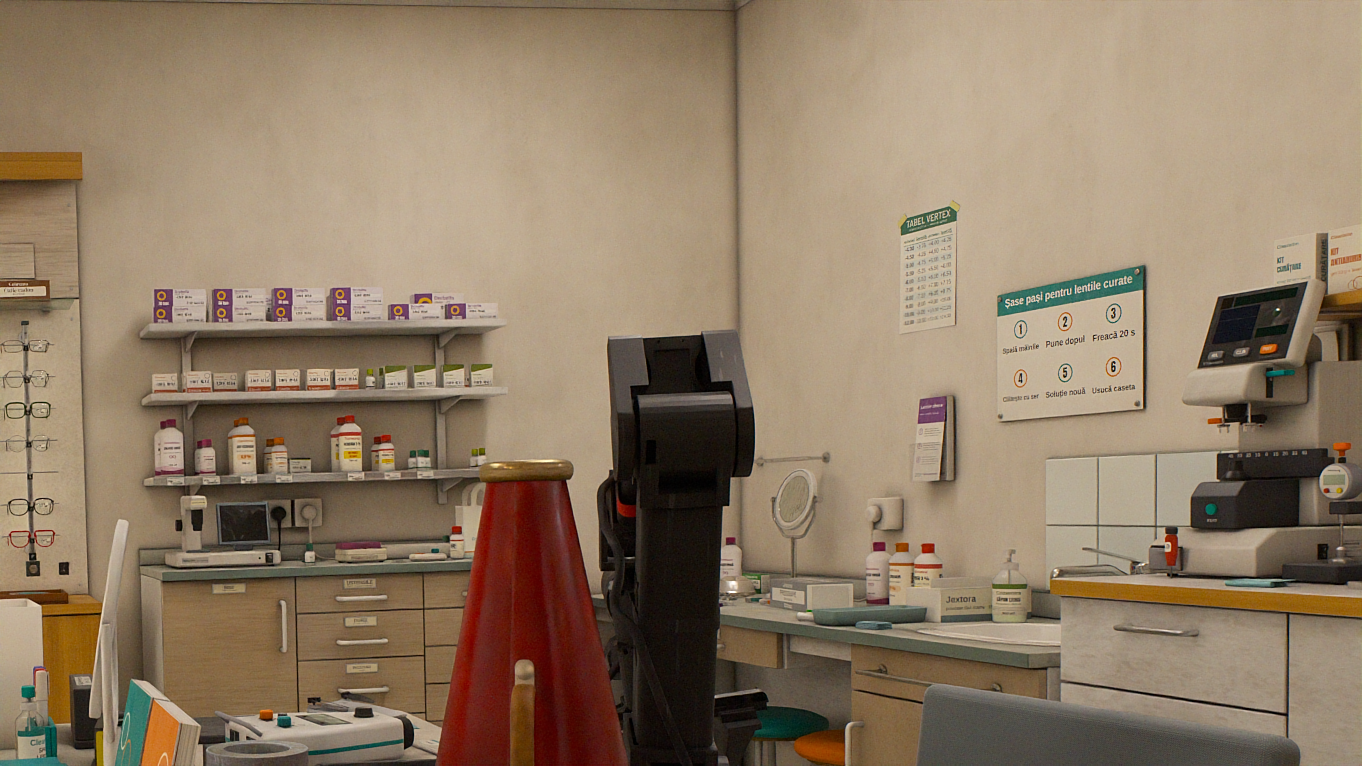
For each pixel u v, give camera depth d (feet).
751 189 14.552
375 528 14.459
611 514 3.866
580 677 2.807
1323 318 8.323
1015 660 8.703
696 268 14.781
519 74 14.459
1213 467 9.320
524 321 14.570
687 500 3.130
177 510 14.194
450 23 14.347
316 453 14.350
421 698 13.091
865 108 12.728
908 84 12.157
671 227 14.729
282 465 13.735
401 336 14.413
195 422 14.182
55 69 13.868
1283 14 8.767
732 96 14.755
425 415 14.478
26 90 13.841
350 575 12.960
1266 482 7.888
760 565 14.626
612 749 2.824
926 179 11.977
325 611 12.944
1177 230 9.570
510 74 14.447
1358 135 8.331
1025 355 10.916
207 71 14.056
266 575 12.783
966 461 11.623
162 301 13.486
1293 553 7.708
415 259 14.399
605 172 14.615
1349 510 7.373
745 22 14.555
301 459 14.060
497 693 2.834
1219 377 7.962
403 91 14.314
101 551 14.115
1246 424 7.927
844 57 12.996
